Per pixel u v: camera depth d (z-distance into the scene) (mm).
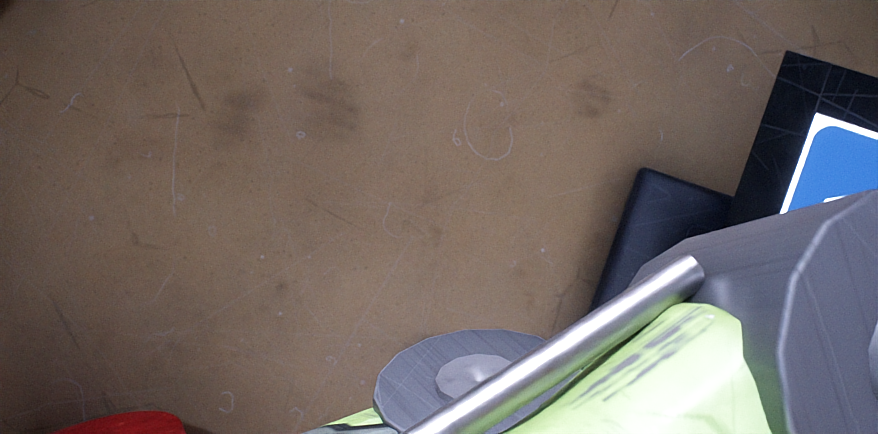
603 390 61
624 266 334
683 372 60
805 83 333
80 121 270
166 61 276
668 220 338
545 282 335
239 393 302
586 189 334
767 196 335
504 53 314
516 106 319
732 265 65
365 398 318
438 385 91
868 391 60
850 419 59
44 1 260
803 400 58
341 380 314
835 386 59
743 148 355
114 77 271
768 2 348
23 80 262
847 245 61
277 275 300
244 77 285
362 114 300
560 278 337
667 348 62
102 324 282
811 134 331
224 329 296
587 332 63
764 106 355
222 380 299
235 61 283
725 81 347
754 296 61
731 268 65
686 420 58
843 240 60
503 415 60
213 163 286
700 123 346
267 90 288
